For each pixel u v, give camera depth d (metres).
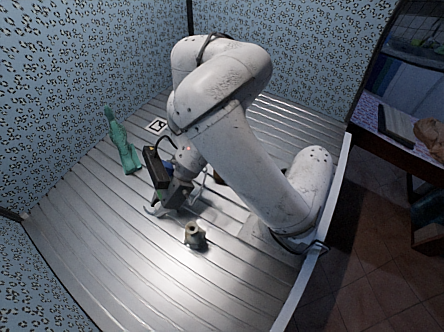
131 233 0.534
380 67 1.767
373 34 0.522
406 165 0.904
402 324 0.963
